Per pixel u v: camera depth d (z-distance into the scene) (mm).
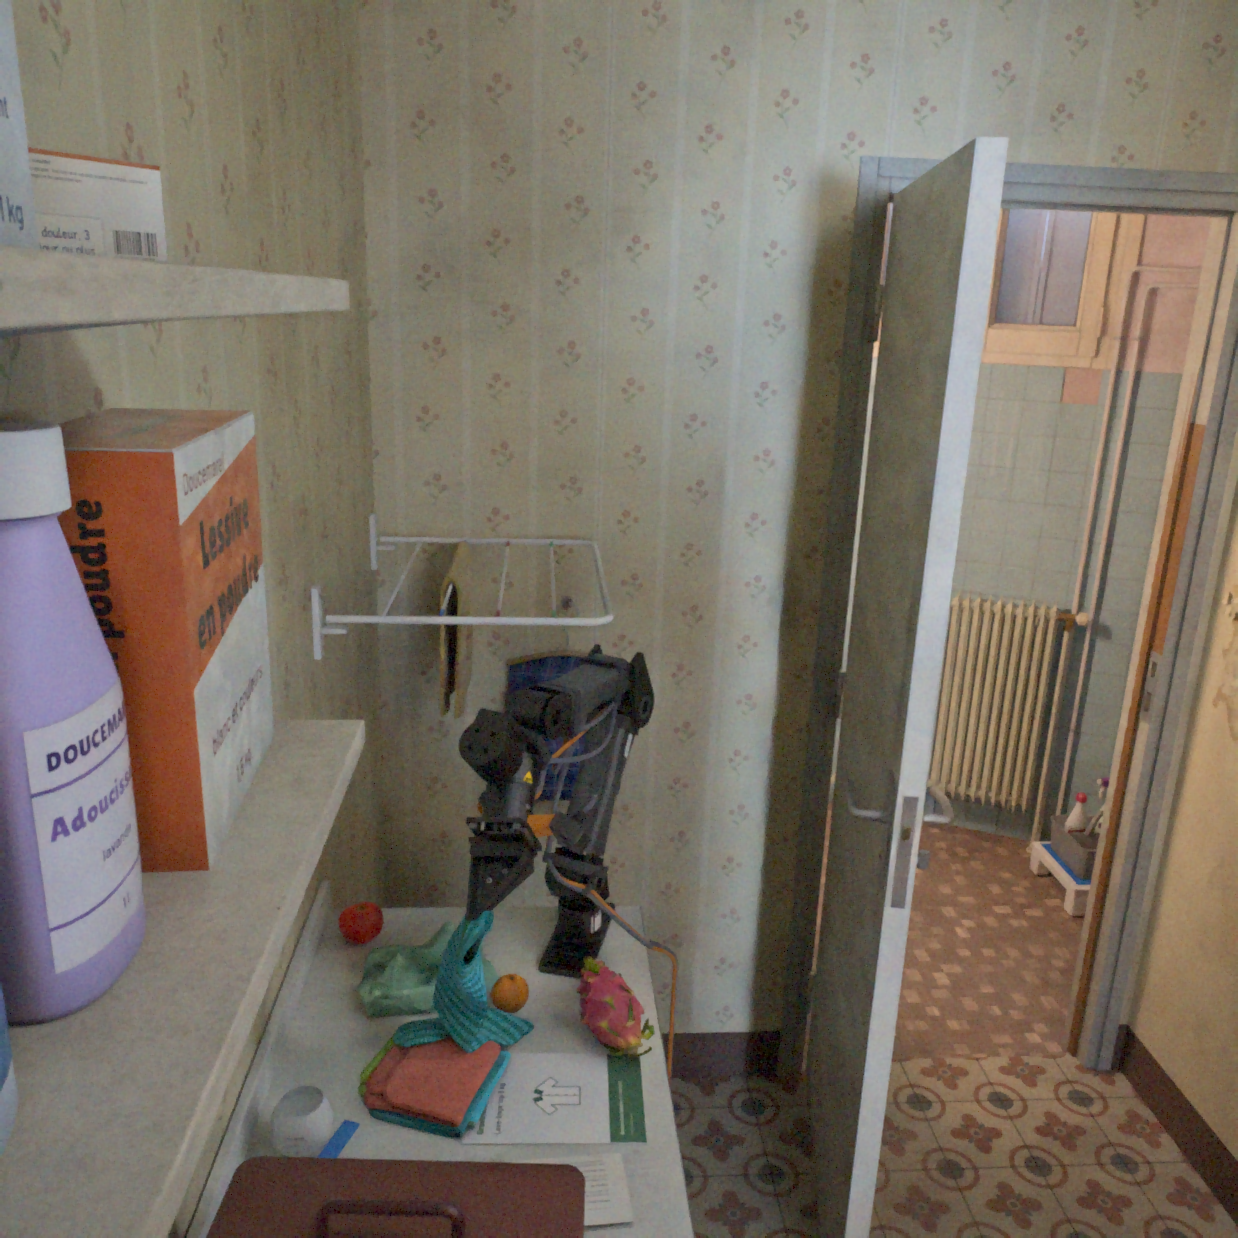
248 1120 1171
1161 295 3208
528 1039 1364
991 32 1940
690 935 2441
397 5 1857
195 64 997
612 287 2019
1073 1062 2655
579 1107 1248
